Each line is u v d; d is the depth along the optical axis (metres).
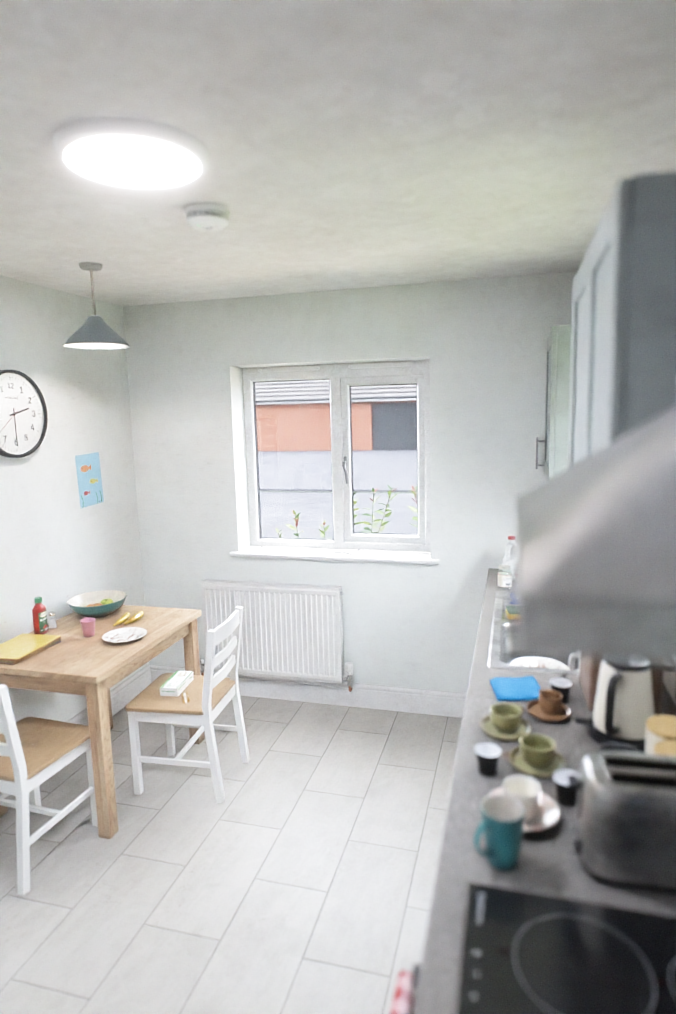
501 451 3.436
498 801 1.278
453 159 1.726
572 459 1.749
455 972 1.009
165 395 3.913
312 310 3.592
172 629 3.147
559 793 1.423
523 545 0.676
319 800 2.954
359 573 3.755
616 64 1.264
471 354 3.402
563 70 1.282
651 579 0.492
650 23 1.130
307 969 2.060
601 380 1.194
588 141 1.630
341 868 2.511
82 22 1.087
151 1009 1.935
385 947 2.137
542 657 2.578
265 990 1.989
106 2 1.036
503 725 1.720
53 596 3.350
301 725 3.666
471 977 0.992
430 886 2.405
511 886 1.187
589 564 0.510
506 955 1.031
